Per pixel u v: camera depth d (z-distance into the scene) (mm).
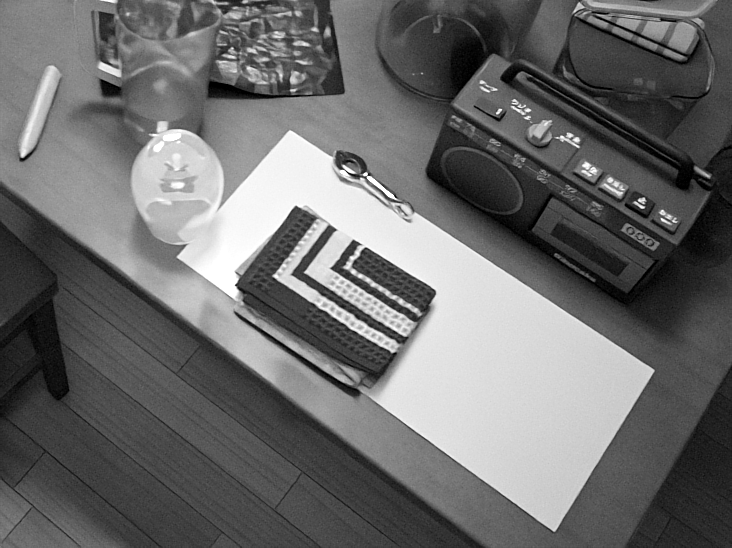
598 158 1073
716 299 1151
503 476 1057
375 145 1238
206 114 1256
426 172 1211
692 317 1141
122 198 1202
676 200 1051
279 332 1116
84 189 1207
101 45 1298
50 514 1723
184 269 1161
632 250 1072
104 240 1177
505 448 1070
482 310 1141
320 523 1721
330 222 1188
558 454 1068
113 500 1734
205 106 1261
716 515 1734
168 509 1728
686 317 1141
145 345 1861
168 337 1868
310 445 1781
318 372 1107
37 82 1275
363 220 1190
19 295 1436
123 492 1740
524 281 1159
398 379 1103
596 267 1129
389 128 1250
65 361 1845
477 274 1160
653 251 1054
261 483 1750
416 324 1107
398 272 1134
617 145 1080
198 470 1759
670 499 1745
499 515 1041
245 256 1168
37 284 1444
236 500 1736
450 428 1079
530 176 1096
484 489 1052
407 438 1076
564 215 1103
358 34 1314
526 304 1144
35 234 1960
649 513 1734
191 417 1801
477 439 1074
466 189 1179
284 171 1219
